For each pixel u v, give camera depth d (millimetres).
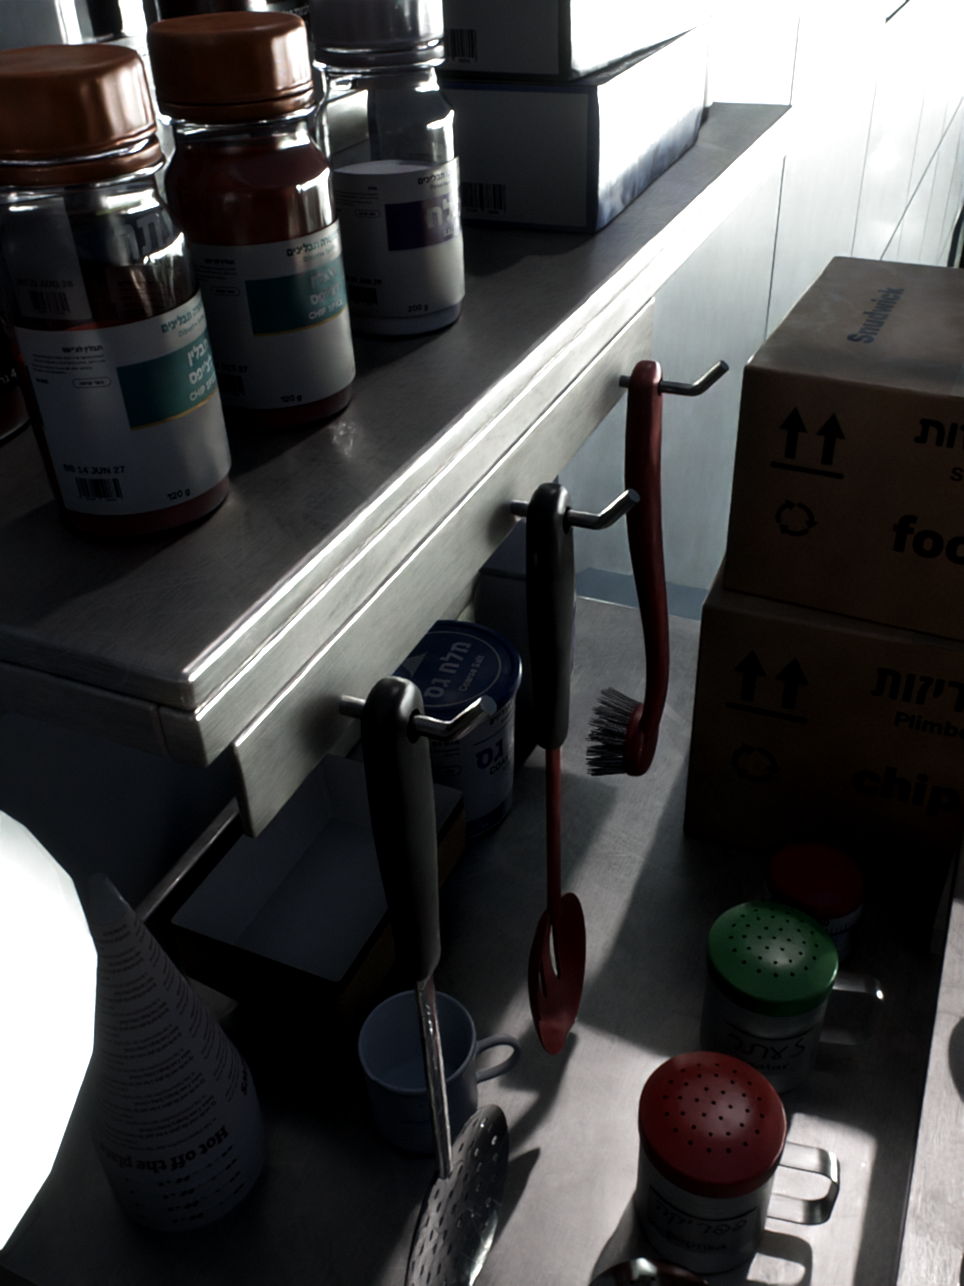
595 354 497
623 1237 593
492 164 547
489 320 457
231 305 351
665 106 613
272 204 337
